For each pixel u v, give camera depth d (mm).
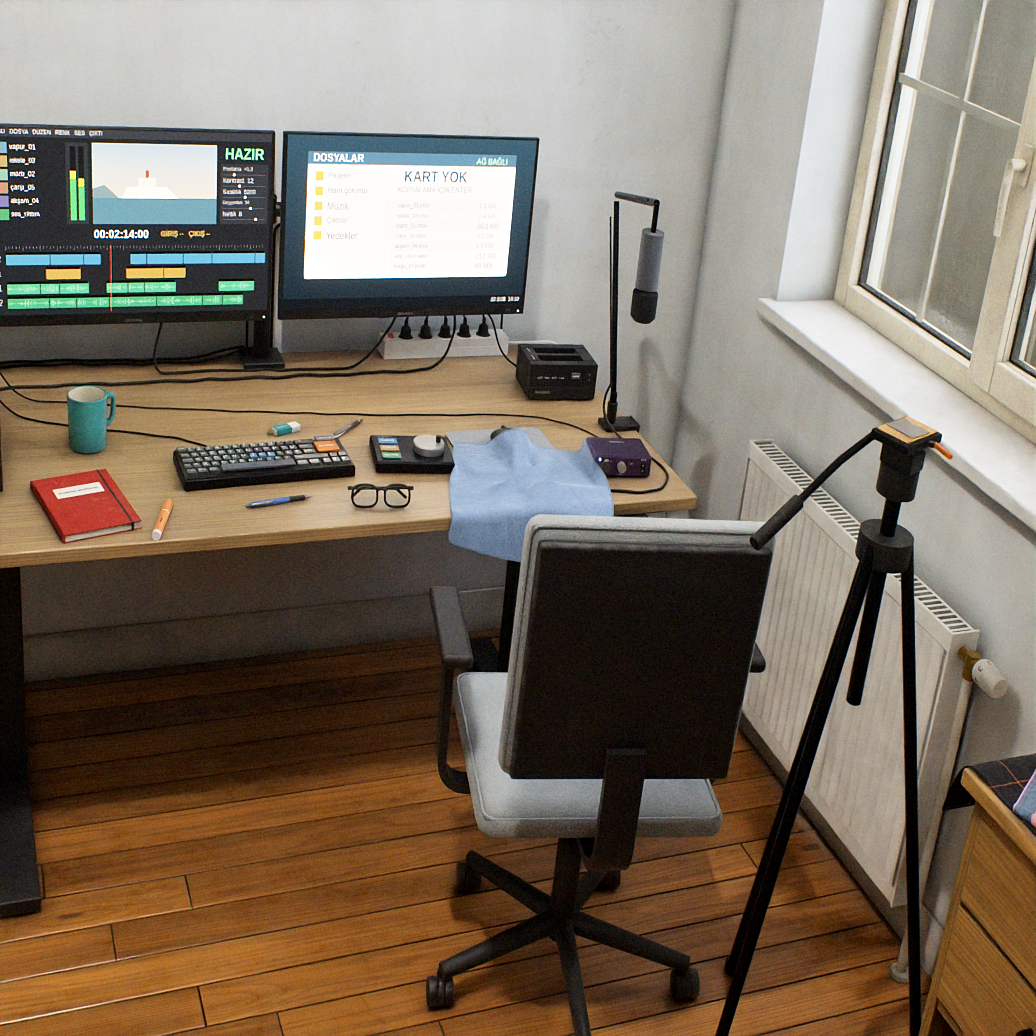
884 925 3146
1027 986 2076
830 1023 2880
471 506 2862
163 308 3092
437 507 2845
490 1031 2755
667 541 2289
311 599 3733
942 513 2917
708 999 2895
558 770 2428
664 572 2284
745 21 3527
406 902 3025
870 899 3213
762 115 3476
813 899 3190
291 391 3233
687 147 3661
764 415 3538
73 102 3066
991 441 2876
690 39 3553
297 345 3460
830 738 3165
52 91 3042
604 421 3271
